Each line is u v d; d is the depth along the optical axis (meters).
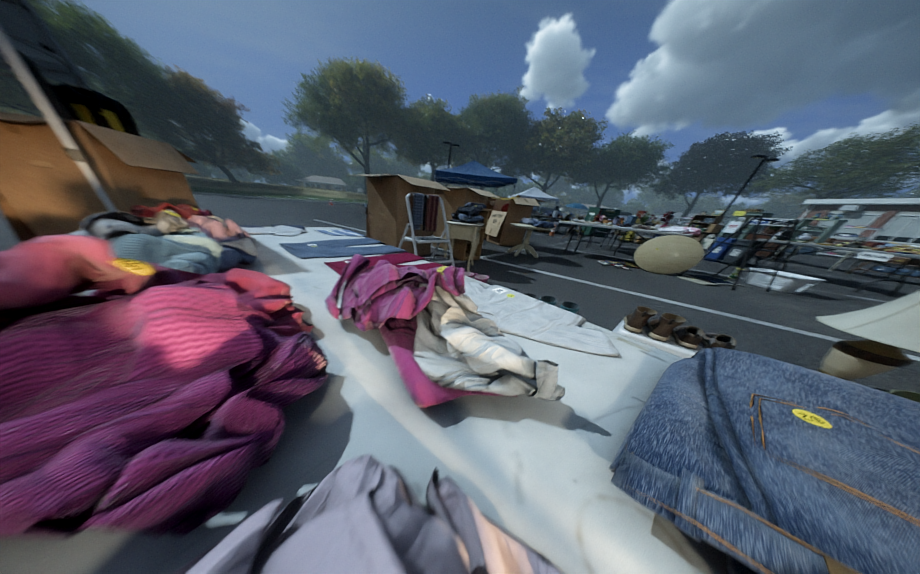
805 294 2.964
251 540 0.094
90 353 0.168
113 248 0.379
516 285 2.287
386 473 0.141
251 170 22.625
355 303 0.341
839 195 22.731
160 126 18.583
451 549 0.103
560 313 0.484
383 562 0.076
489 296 0.549
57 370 0.158
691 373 0.289
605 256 4.561
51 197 1.352
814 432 0.201
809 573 0.111
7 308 0.164
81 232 0.393
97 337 0.172
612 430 0.233
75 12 13.745
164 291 0.188
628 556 0.146
